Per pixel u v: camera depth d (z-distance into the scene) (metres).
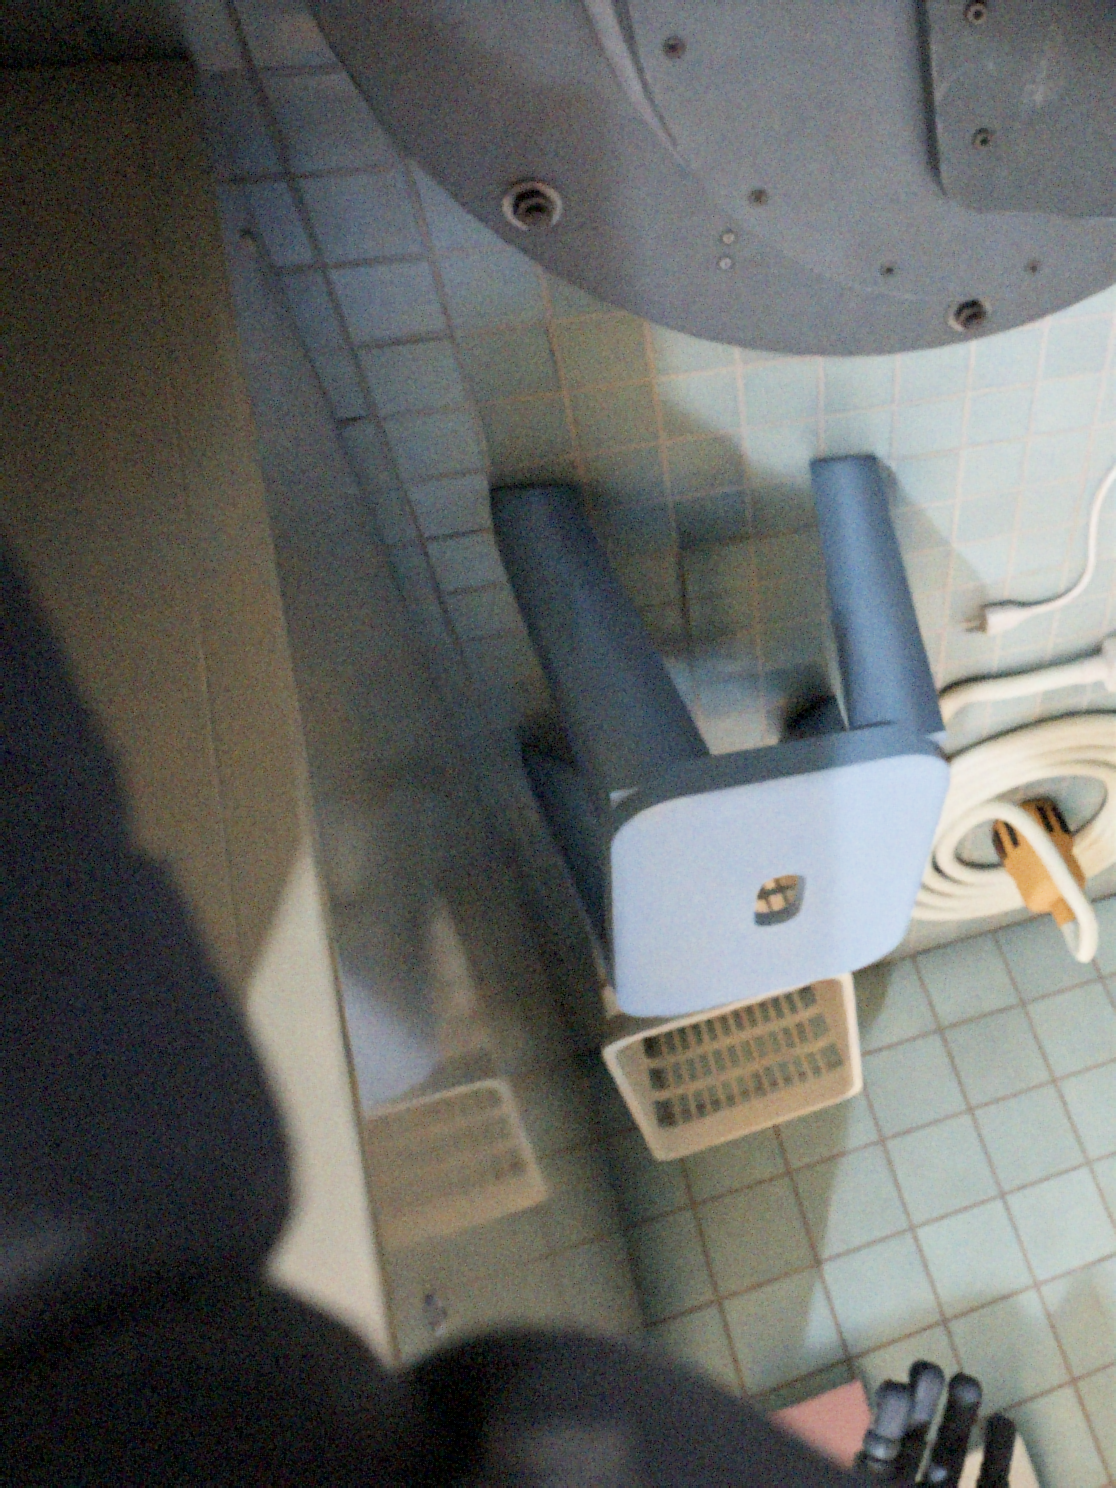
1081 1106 1.563
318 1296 0.342
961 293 0.684
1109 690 1.323
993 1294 1.435
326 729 0.474
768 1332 1.381
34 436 0.472
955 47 0.561
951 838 1.397
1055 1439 1.369
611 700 0.797
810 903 0.925
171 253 0.530
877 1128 1.512
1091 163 0.633
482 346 0.765
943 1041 1.579
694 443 0.880
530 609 0.835
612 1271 1.109
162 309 0.514
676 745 0.795
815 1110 1.512
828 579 0.883
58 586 0.442
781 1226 1.439
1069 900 1.341
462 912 0.735
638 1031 1.092
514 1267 0.573
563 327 0.776
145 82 0.582
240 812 0.409
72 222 0.531
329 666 0.517
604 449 0.856
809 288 0.762
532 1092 0.850
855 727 0.835
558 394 0.810
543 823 1.060
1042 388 0.961
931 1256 1.446
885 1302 1.414
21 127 0.555
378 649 0.680
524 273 0.740
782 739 1.162
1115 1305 1.449
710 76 0.548
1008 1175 1.506
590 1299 0.862
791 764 0.805
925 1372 0.534
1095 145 0.625
